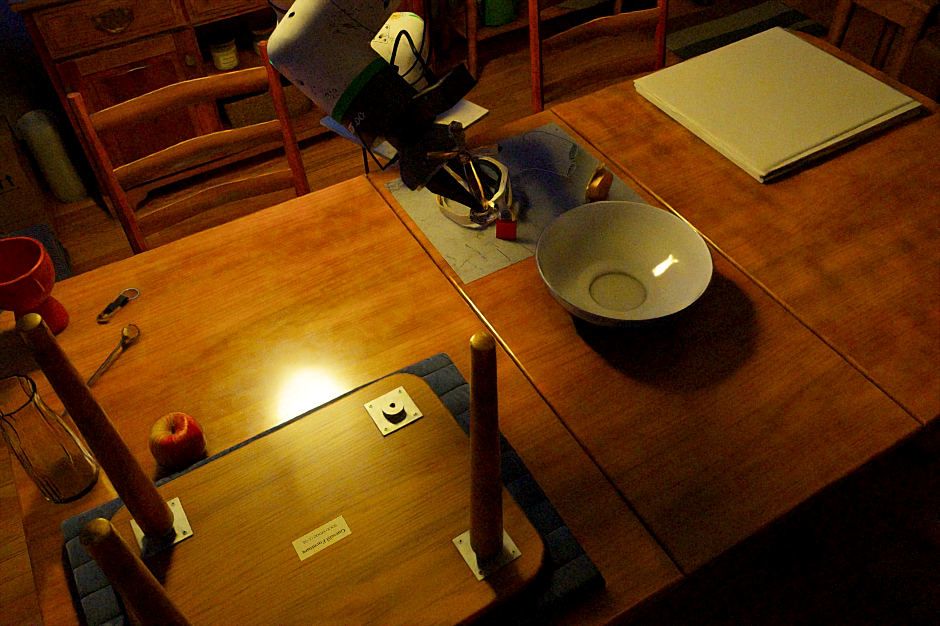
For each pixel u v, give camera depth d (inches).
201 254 57.47
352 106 39.26
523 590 38.12
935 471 57.42
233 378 49.51
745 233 57.68
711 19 140.26
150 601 25.61
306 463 42.59
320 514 40.48
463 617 36.69
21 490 44.37
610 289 53.76
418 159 39.98
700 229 58.09
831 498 75.68
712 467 44.44
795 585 69.93
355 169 113.06
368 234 58.56
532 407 47.46
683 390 48.17
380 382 46.25
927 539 53.99
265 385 49.07
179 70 97.88
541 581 38.67
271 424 47.05
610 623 38.65
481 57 133.70
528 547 38.99
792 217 58.77
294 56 38.89
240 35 112.72
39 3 84.60
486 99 124.79
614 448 45.45
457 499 40.89
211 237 58.73
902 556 71.55
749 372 49.00
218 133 66.31
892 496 56.12
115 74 94.16
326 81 38.98
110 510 41.87
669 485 43.73
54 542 42.15
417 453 42.86
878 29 137.06
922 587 69.55
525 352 50.52
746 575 70.65
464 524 39.91
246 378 49.49
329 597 37.49
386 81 39.30
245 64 107.15
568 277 53.40
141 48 93.62
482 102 124.23
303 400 48.21
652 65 83.86
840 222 58.27
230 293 54.66
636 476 44.16
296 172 70.82
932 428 56.80
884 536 72.90
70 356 51.07
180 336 52.03
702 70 71.34
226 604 37.37
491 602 37.18
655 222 54.55
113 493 44.10
